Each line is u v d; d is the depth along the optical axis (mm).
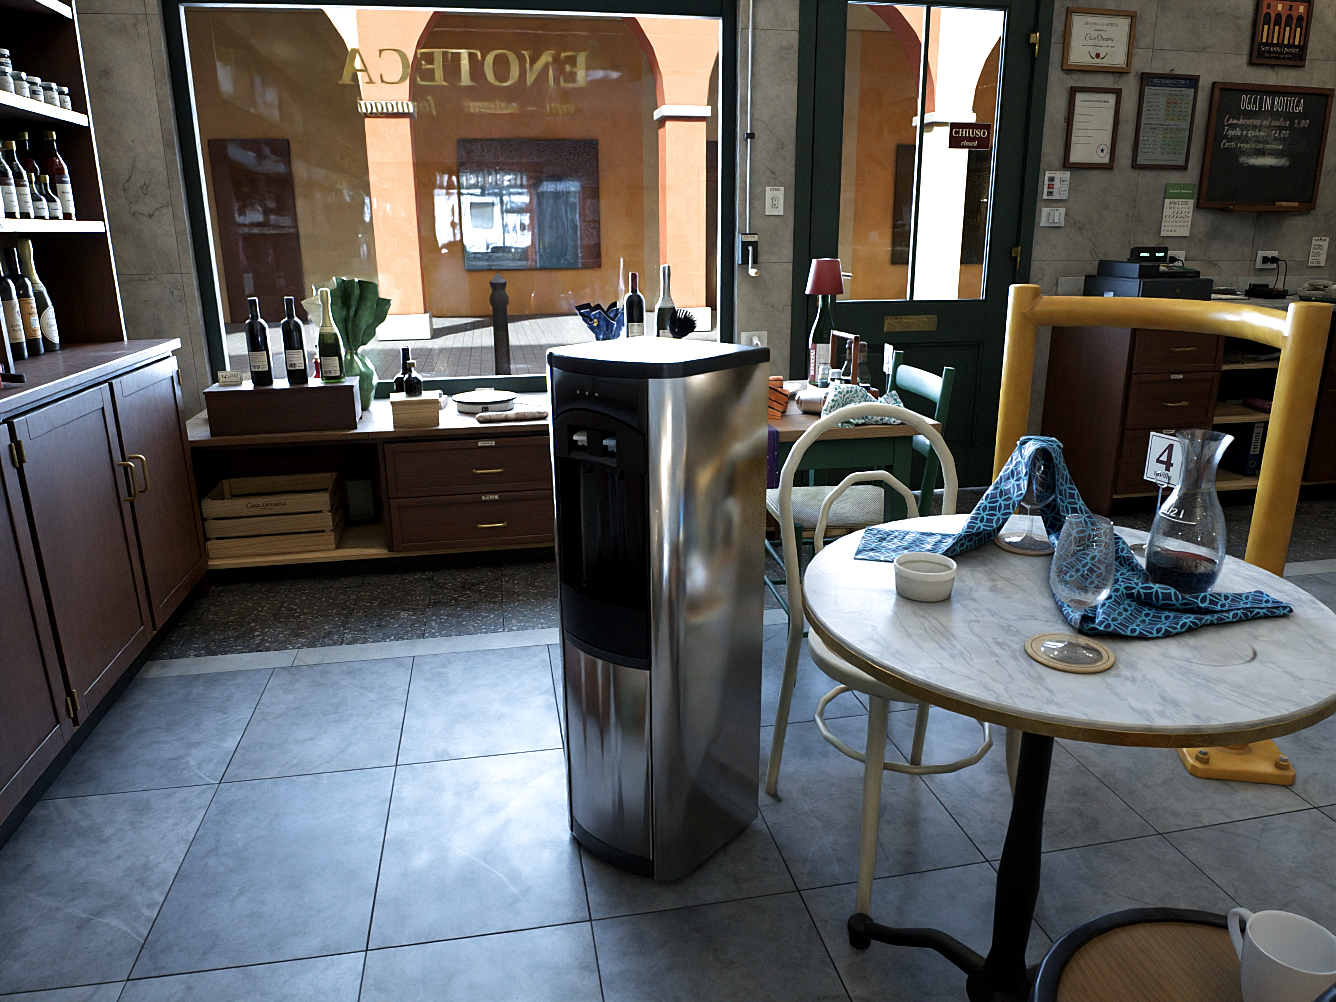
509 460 3309
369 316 3458
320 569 3342
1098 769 2107
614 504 1679
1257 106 4142
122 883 1744
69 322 2824
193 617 2990
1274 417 1906
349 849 1850
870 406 1820
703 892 1726
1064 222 4137
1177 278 3844
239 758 2175
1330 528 3803
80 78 2645
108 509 2349
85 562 2197
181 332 3555
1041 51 3879
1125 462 3881
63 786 2056
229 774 2109
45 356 2517
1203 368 3827
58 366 2308
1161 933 992
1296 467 1901
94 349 2662
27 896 1703
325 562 3338
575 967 1547
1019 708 899
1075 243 4177
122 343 2807
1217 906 1664
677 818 1695
